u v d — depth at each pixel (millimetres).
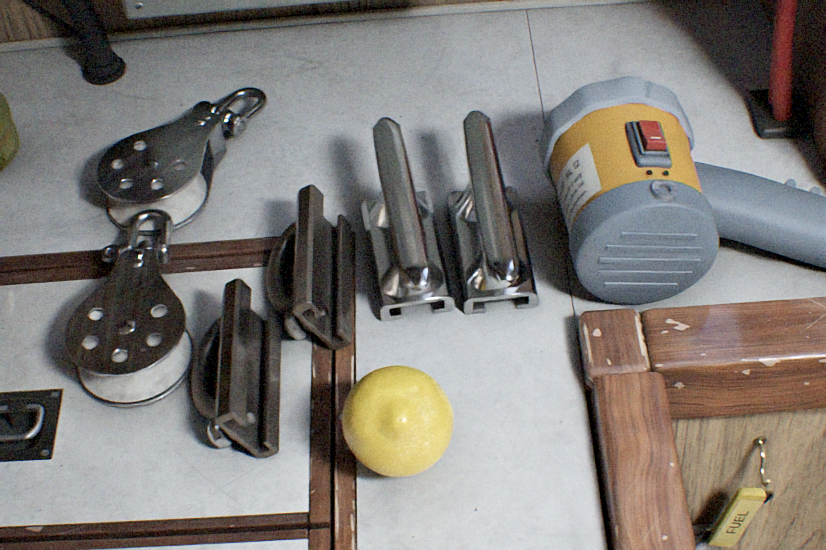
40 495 763
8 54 1053
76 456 780
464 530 730
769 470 884
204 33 1052
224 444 763
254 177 933
